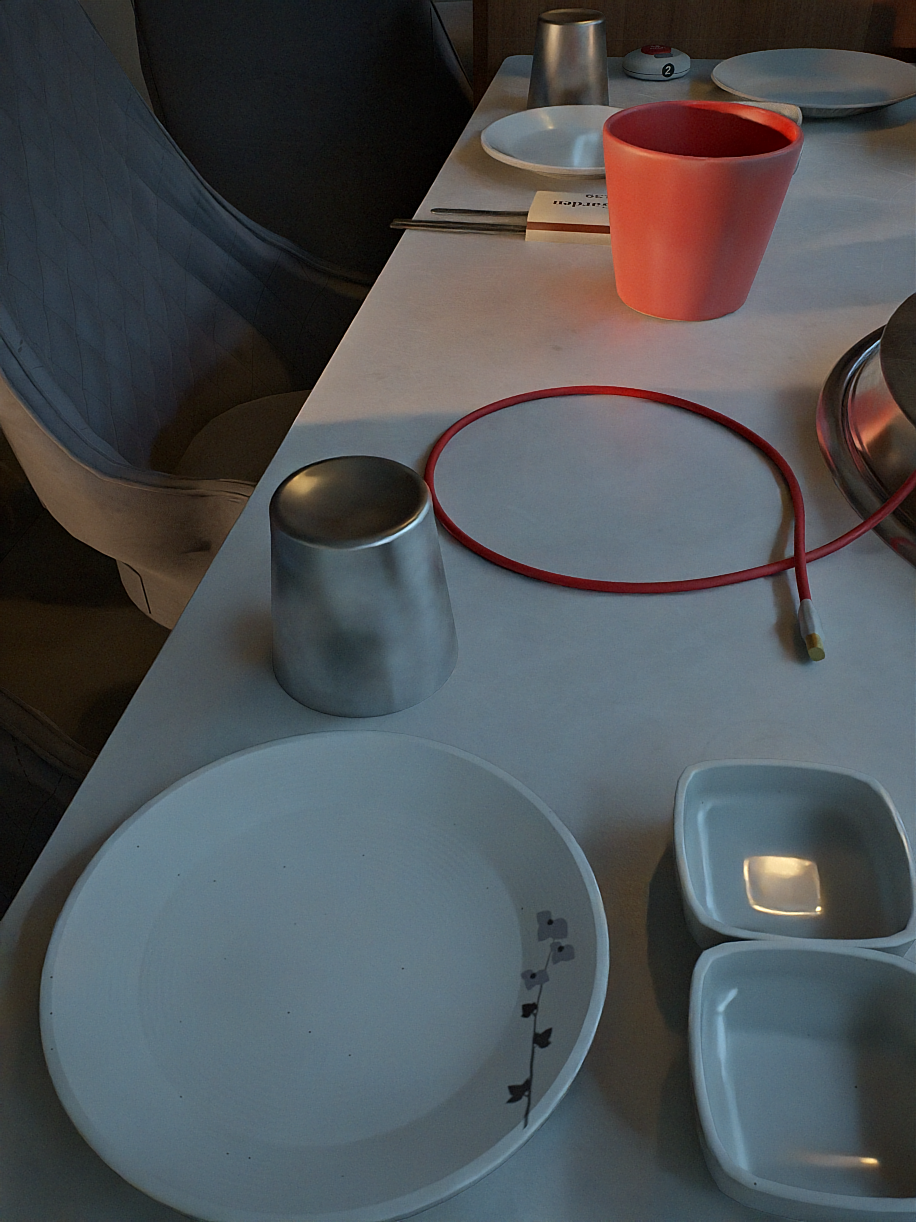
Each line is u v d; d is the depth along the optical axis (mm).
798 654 420
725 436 542
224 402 1142
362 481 388
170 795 347
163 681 415
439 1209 269
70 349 890
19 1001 314
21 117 859
